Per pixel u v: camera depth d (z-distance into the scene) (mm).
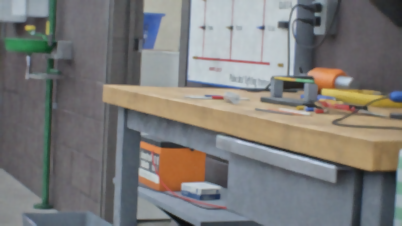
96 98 4873
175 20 9264
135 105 2260
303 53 2789
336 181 1449
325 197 1479
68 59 5430
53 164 5700
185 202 3021
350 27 2608
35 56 6233
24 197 6029
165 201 3020
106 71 4711
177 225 3771
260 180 1693
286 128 1549
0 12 6469
